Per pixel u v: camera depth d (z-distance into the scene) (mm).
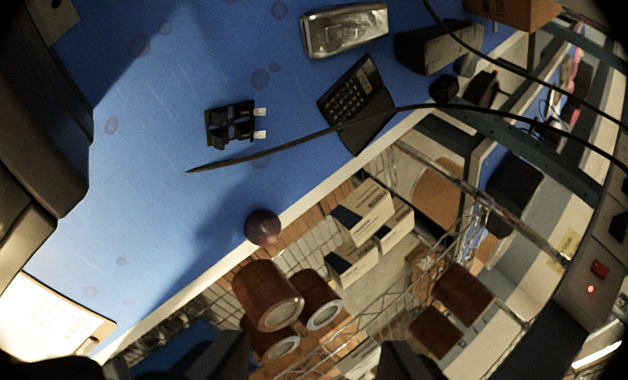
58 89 166
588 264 257
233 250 482
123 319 413
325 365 2157
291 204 500
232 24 298
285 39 344
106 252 344
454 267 734
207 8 272
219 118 331
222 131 358
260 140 403
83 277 336
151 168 332
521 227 616
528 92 920
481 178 908
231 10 288
